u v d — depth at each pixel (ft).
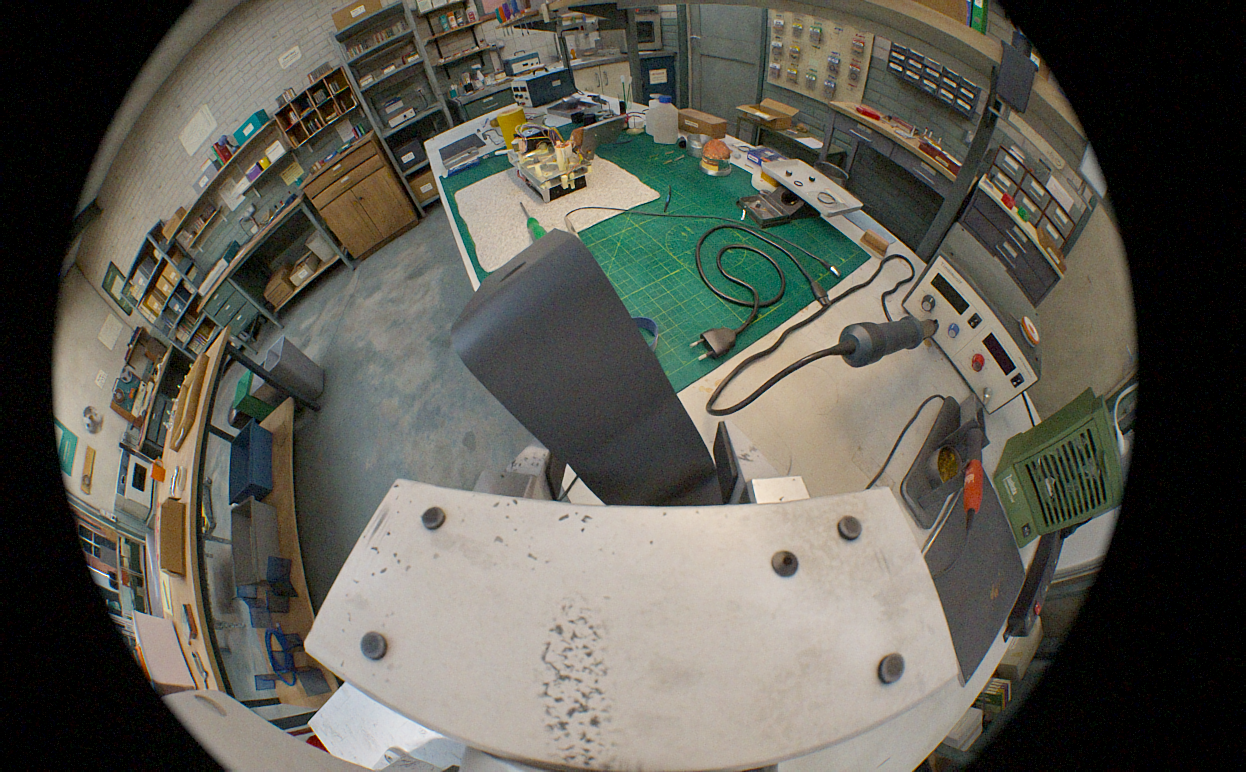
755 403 1.029
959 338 0.803
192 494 1.362
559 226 1.658
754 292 1.216
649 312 1.278
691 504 0.431
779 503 0.197
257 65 2.149
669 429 0.345
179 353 5.051
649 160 1.994
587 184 1.872
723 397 1.060
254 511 2.662
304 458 4.371
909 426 0.843
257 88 2.668
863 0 0.305
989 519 0.513
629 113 2.709
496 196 1.984
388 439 4.334
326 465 4.238
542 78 3.081
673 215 1.584
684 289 1.316
